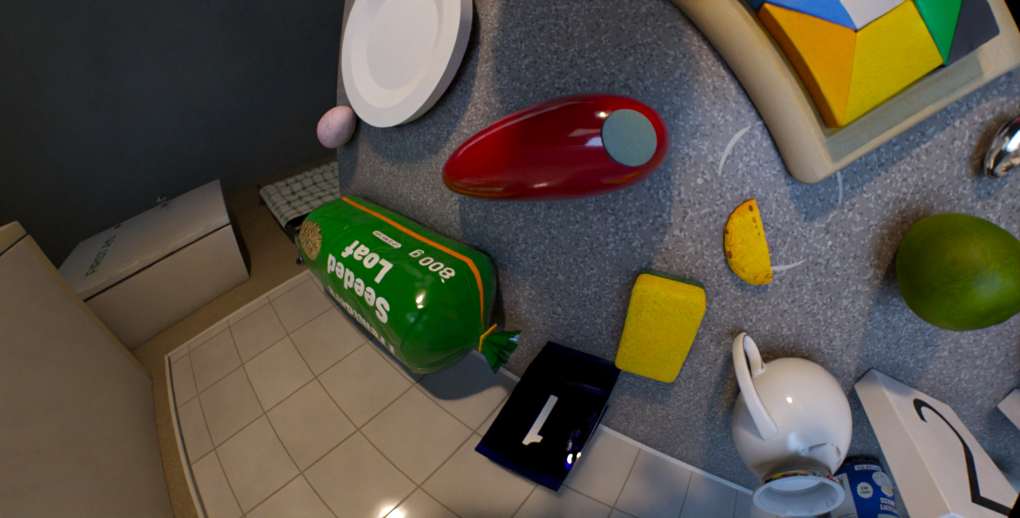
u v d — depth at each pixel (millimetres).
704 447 229
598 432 310
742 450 126
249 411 235
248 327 340
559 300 279
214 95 536
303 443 233
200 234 308
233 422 213
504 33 188
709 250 172
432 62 209
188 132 512
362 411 294
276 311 385
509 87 213
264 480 175
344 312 420
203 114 534
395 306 238
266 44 597
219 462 164
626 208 203
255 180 859
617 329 252
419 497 220
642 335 204
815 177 87
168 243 257
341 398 301
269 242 546
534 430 230
